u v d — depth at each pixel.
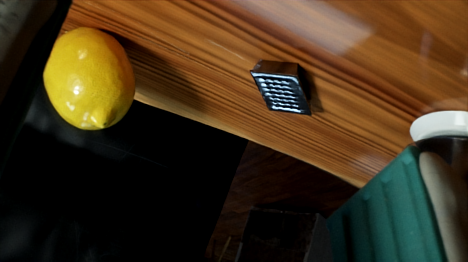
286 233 3.411
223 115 0.462
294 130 0.448
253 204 3.569
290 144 0.476
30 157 0.584
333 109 0.396
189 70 0.407
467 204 0.092
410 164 0.093
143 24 0.367
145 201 0.612
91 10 0.369
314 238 3.228
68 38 0.364
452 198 0.089
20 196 0.566
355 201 0.102
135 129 0.612
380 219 0.094
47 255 0.569
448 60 0.303
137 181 0.620
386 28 0.295
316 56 0.341
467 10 0.262
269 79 0.360
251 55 0.363
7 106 0.058
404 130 0.392
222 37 0.353
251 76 0.388
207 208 0.695
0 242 0.557
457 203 0.089
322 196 3.036
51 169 0.587
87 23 0.387
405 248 0.087
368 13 0.288
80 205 0.585
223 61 0.381
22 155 0.580
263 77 0.360
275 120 0.441
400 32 0.294
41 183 0.575
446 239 0.083
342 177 0.509
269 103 0.391
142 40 0.387
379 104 0.370
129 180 0.619
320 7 0.296
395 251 0.088
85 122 0.361
